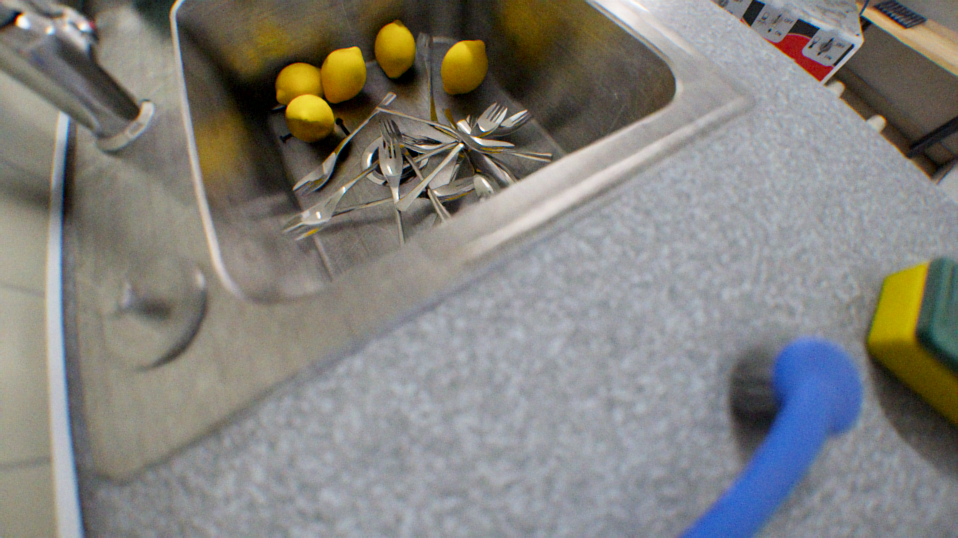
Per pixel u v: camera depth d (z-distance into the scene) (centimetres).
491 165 40.9
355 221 37.7
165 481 12.9
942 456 13.3
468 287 16.8
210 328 15.6
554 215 18.0
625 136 20.6
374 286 16.6
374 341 15.7
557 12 31.1
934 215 19.2
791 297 16.7
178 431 13.5
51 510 11.5
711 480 13.3
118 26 27.4
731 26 26.8
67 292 16.4
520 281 17.0
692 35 25.9
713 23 26.8
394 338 15.8
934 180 129.8
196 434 13.5
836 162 20.7
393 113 40.5
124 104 19.3
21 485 11.0
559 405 14.7
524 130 43.2
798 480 10.0
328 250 36.2
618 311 16.4
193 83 25.4
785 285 17.0
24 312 14.1
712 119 21.2
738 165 20.2
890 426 13.9
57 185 19.0
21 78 14.6
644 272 17.2
